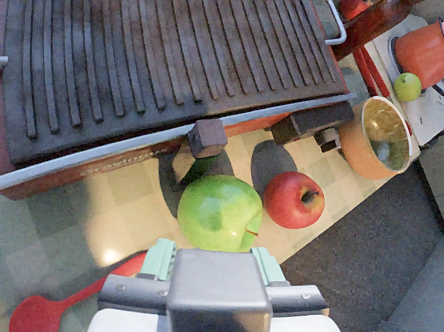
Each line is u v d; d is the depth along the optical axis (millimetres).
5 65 84
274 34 297
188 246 230
